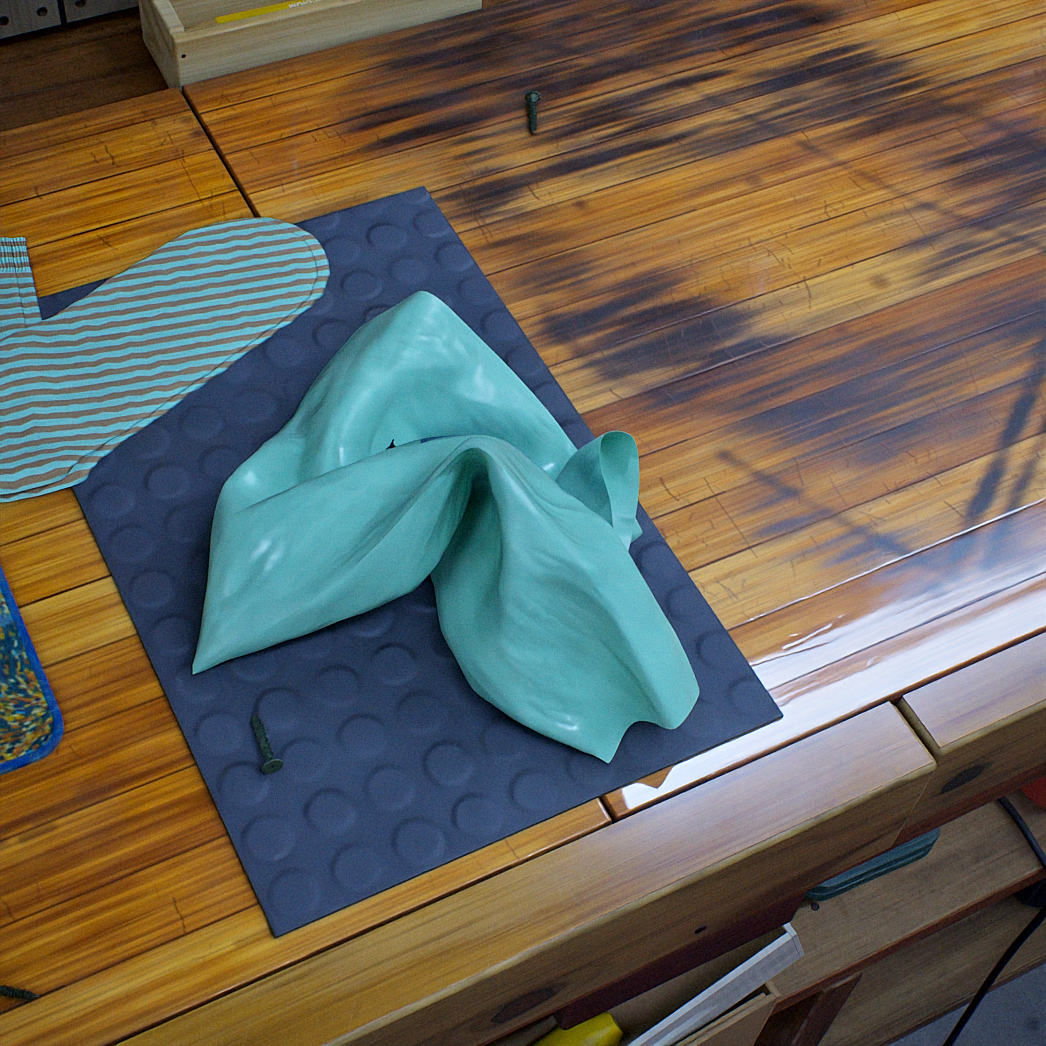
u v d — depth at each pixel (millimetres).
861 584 856
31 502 849
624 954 789
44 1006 697
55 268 946
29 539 835
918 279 991
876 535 875
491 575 776
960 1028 1483
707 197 1020
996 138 1072
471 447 736
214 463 869
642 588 761
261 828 749
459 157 1025
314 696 791
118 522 843
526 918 736
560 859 754
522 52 1089
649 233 997
